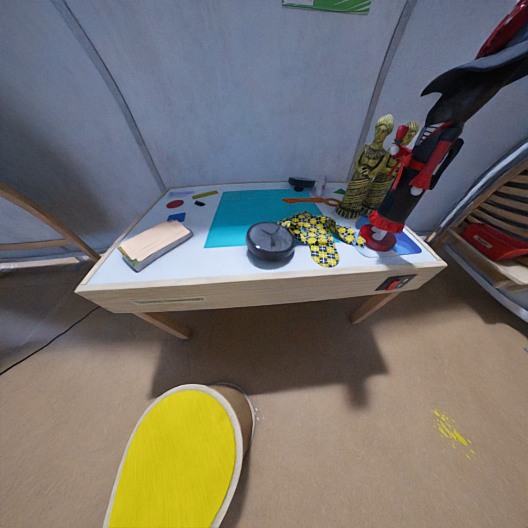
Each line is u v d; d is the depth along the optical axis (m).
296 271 0.319
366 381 0.576
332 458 0.421
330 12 0.342
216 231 0.418
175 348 0.662
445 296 0.845
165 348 0.660
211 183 0.736
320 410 0.519
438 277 0.952
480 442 0.425
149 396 0.530
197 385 0.348
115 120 0.472
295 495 0.366
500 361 0.583
